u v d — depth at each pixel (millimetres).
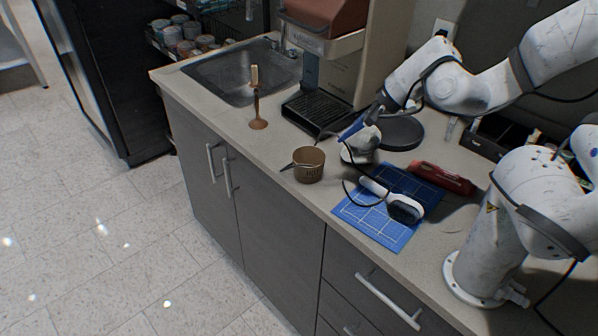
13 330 1543
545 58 541
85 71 1810
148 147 2284
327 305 1128
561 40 522
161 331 1553
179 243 1888
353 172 957
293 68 1369
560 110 954
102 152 2409
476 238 631
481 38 1020
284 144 1038
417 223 830
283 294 1388
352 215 843
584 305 694
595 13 495
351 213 848
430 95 654
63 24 1674
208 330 1560
